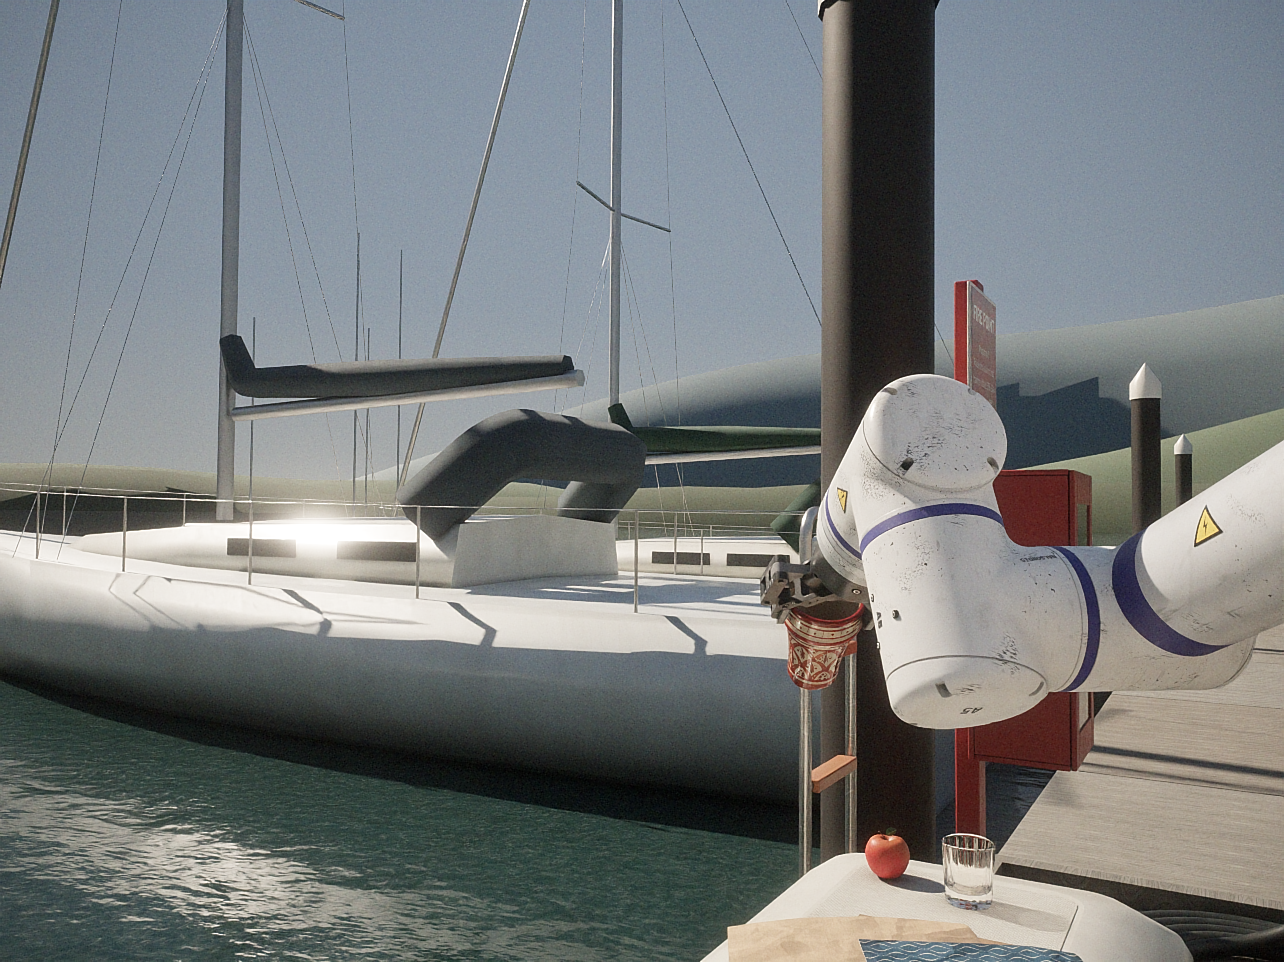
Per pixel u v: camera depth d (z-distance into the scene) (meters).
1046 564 0.683
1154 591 0.628
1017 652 0.644
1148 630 0.647
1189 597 0.604
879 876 1.452
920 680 0.649
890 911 1.333
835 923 1.281
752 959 1.184
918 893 1.398
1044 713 2.416
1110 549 0.705
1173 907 2.974
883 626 0.691
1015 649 0.645
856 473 0.745
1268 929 2.674
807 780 2.011
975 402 0.728
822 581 0.887
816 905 1.354
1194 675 0.691
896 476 0.702
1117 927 1.310
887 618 0.686
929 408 0.722
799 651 1.017
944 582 0.666
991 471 0.703
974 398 0.730
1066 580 0.674
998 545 0.687
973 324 2.567
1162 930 1.380
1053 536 2.420
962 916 1.319
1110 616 0.666
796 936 1.244
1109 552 0.695
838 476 0.788
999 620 0.652
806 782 2.010
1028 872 3.170
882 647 0.692
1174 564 0.608
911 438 0.707
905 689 0.659
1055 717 2.404
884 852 1.438
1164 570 0.616
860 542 0.737
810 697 2.020
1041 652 0.661
